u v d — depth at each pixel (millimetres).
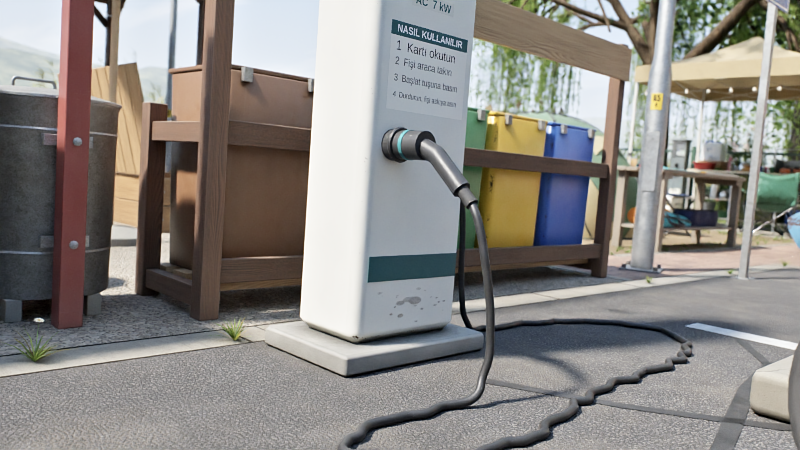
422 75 1623
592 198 5774
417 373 1574
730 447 1250
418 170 1648
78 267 1742
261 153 2094
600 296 2857
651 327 2237
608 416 1375
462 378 1560
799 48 11718
